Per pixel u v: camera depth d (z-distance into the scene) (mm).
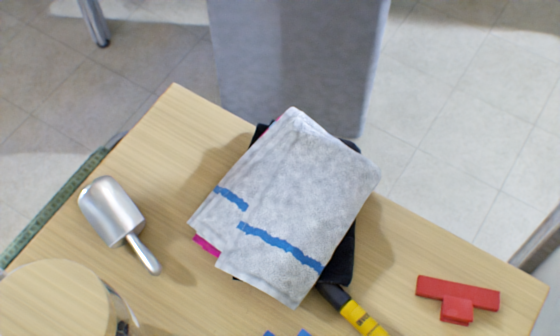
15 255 708
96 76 1737
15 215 1534
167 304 609
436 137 1643
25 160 1608
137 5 1862
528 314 605
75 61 1762
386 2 1196
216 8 1263
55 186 1572
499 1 1872
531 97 1705
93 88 1717
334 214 606
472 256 633
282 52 1356
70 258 632
